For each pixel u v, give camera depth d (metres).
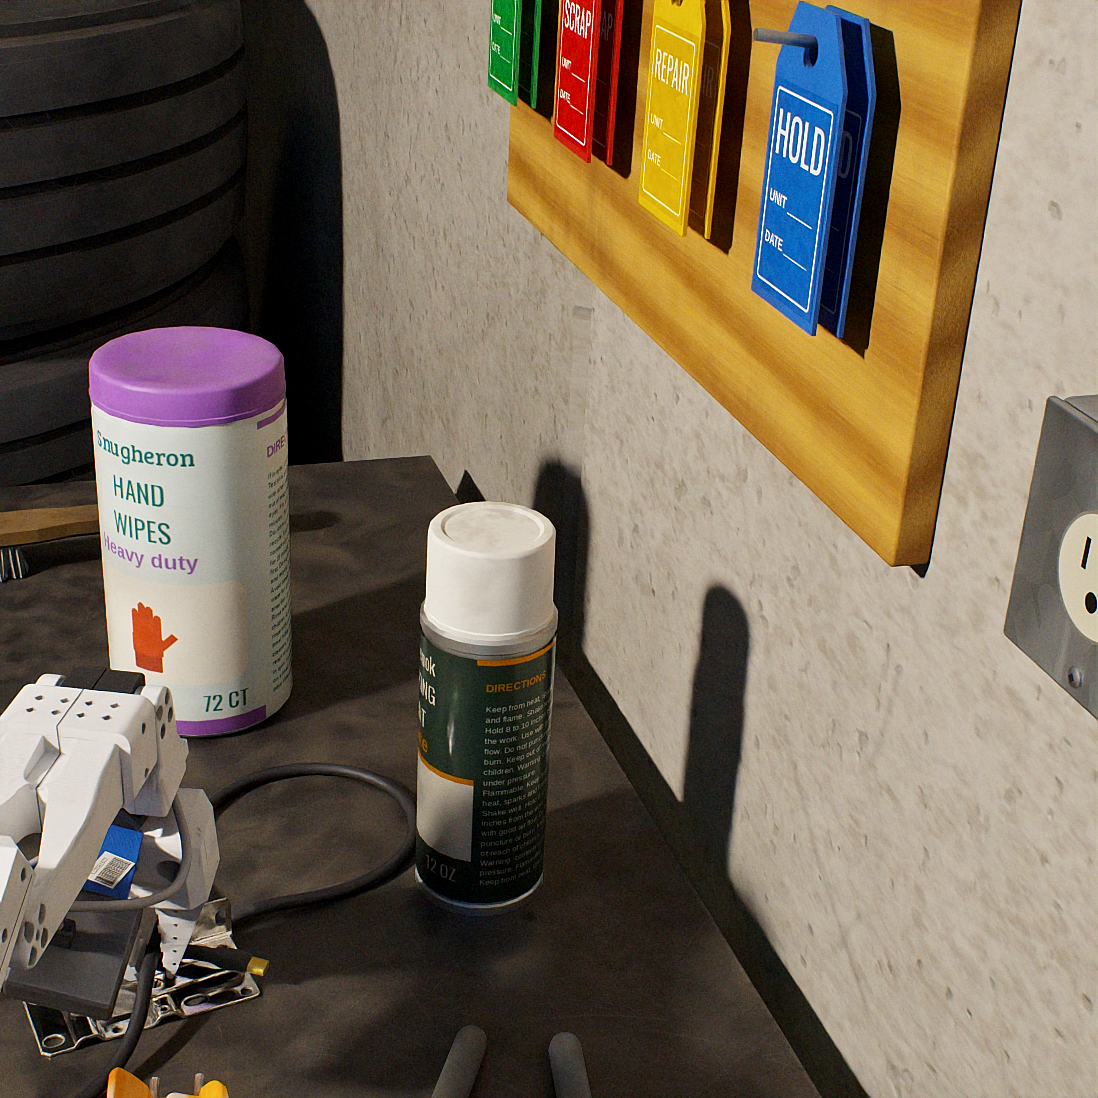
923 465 0.667
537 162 1.085
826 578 0.781
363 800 0.938
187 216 1.643
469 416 1.380
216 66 1.657
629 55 0.912
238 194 1.782
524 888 0.858
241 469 0.920
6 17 1.424
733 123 0.791
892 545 0.681
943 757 0.693
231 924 0.829
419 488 1.312
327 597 1.147
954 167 0.614
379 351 1.700
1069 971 0.619
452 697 0.802
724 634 0.904
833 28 0.634
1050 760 0.619
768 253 0.704
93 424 0.927
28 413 1.537
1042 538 0.531
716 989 0.813
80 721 0.647
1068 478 0.515
